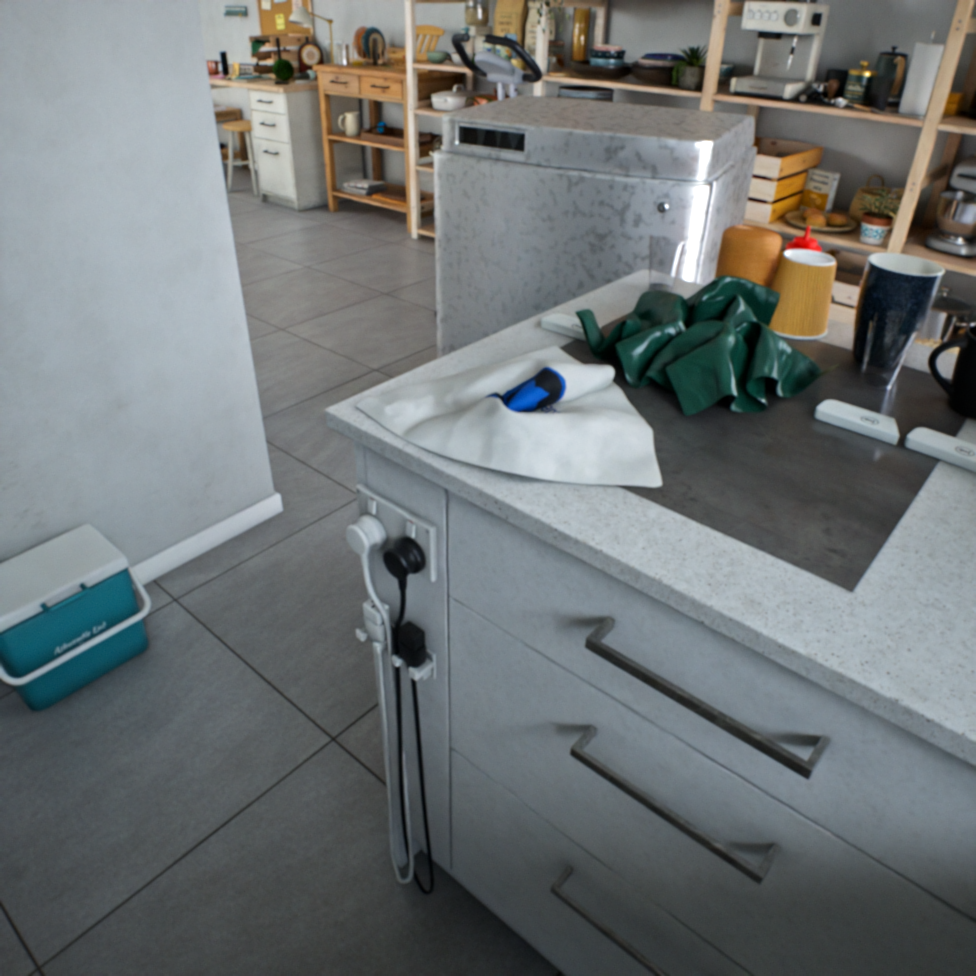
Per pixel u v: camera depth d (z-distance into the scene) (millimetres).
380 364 2934
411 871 1171
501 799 919
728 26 3231
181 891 1228
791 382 832
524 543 683
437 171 1997
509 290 2037
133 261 1541
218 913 1200
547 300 1995
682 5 3320
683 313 879
